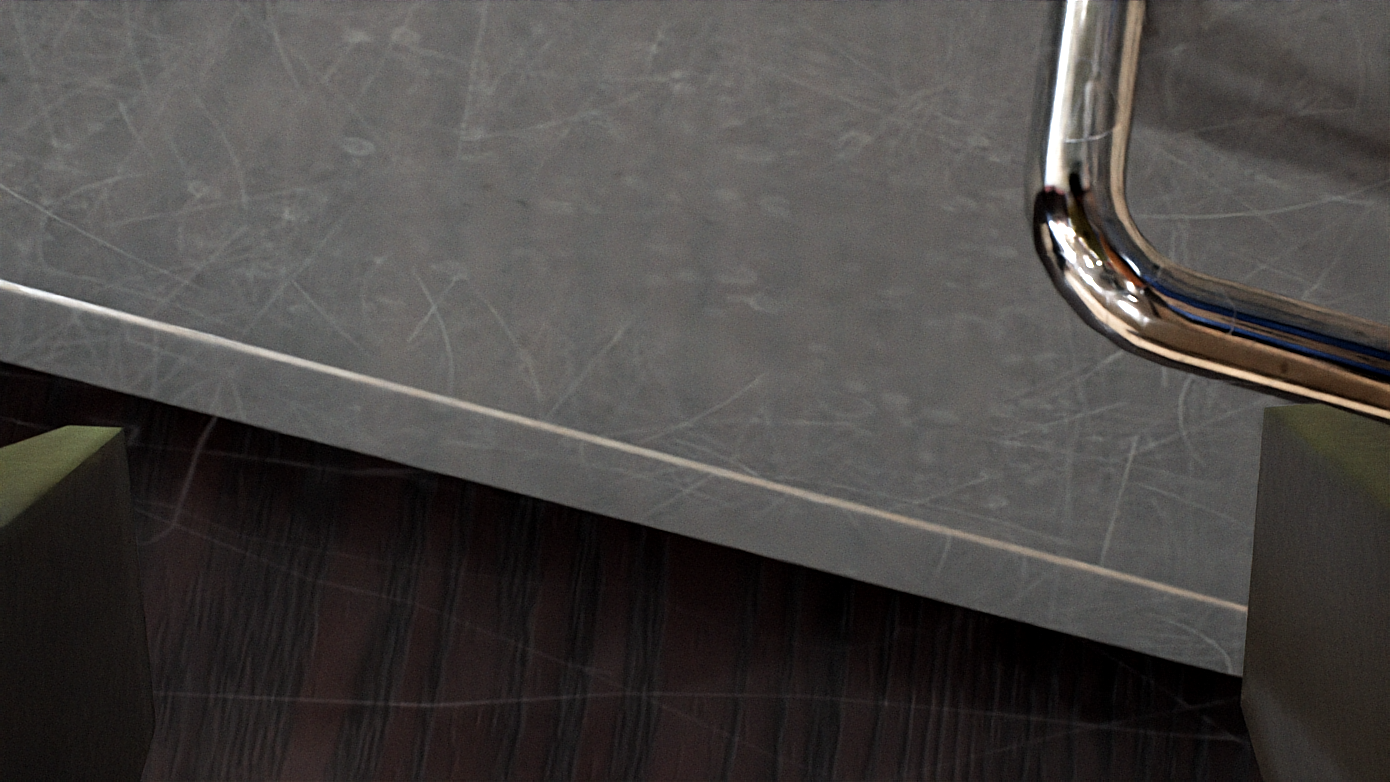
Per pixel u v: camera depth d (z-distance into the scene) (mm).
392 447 502
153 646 507
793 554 517
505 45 387
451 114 403
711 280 433
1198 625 519
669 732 526
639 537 536
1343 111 373
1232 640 522
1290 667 95
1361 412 348
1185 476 466
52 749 90
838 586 543
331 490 523
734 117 394
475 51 389
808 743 532
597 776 520
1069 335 432
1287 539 94
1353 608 88
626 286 438
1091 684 550
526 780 517
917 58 376
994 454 468
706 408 468
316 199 428
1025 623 550
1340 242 400
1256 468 460
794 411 465
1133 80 350
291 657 512
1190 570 495
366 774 510
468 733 517
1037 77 352
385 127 409
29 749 88
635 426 477
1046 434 460
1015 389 449
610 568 532
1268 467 96
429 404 486
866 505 491
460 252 436
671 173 409
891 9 368
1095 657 552
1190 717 553
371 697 514
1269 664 97
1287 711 96
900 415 461
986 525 491
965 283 423
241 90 405
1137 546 490
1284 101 373
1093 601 516
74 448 93
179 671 507
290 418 498
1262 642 98
